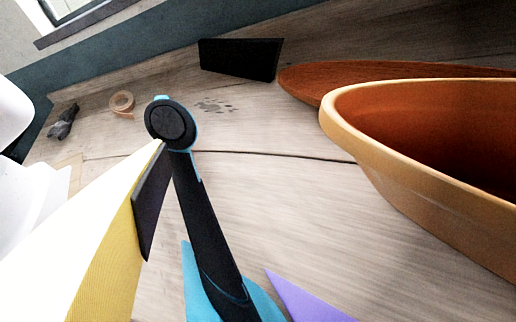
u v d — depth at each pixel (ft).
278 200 0.720
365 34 1.190
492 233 0.479
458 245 0.604
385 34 1.154
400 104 0.636
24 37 1.665
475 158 0.654
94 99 1.852
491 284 0.602
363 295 0.600
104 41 1.588
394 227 0.658
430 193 0.495
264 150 0.834
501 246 0.521
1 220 0.754
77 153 1.252
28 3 1.597
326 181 0.734
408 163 0.484
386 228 0.658
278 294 0.612
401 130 0.659
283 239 0.665
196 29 1.417
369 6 1.217
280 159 0.800
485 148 0.637
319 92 0.948
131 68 1.678
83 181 1.080
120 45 1.597
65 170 1.165
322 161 0.774
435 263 0.620
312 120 0.883
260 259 0.652
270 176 0.768
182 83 1.396
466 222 0.523
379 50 1.084
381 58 1.046
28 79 2.073
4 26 1.610
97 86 1.913
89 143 1.316
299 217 0.688
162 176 0.178
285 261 0.642
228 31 1.409
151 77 1.684
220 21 1.361
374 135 0.669
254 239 0.676
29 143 3.271
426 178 0.480
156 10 1.346
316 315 0.574
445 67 0.825
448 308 0.586
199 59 1.522
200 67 1.469
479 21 1.086
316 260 0.635
